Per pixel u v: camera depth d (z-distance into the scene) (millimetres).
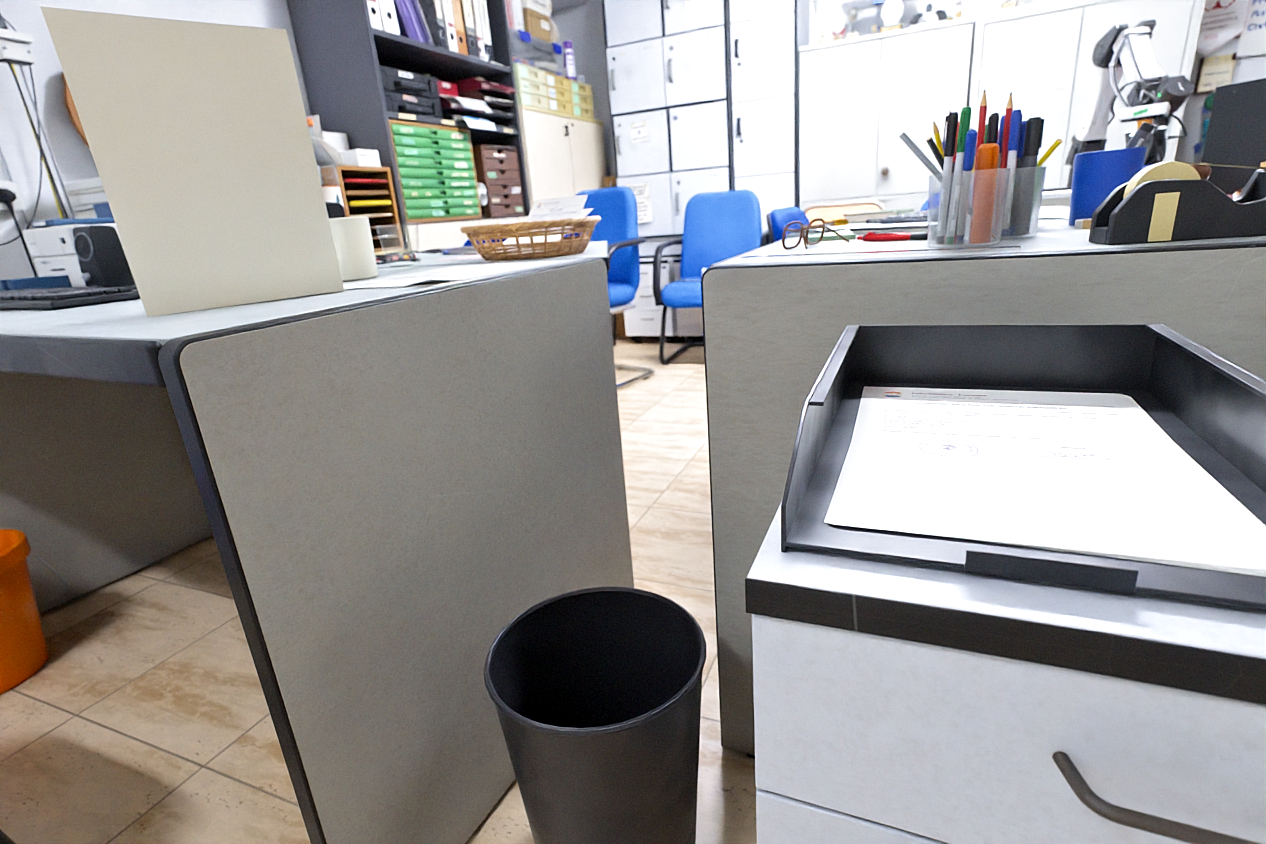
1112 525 340
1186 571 300
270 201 750
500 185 3192
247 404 551
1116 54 1722
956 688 312
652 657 899
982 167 718
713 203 3529
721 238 3527
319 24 2443
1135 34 1680
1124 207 630
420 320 721
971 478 408
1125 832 301
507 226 1125
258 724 1118
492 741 896
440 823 812
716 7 3372
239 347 541
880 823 359
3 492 1432
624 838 715
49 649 1386
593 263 1044
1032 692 297
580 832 711
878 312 695
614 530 1179
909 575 326
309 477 610
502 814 910
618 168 3857
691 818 792
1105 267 603
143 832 931
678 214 3797
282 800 962
